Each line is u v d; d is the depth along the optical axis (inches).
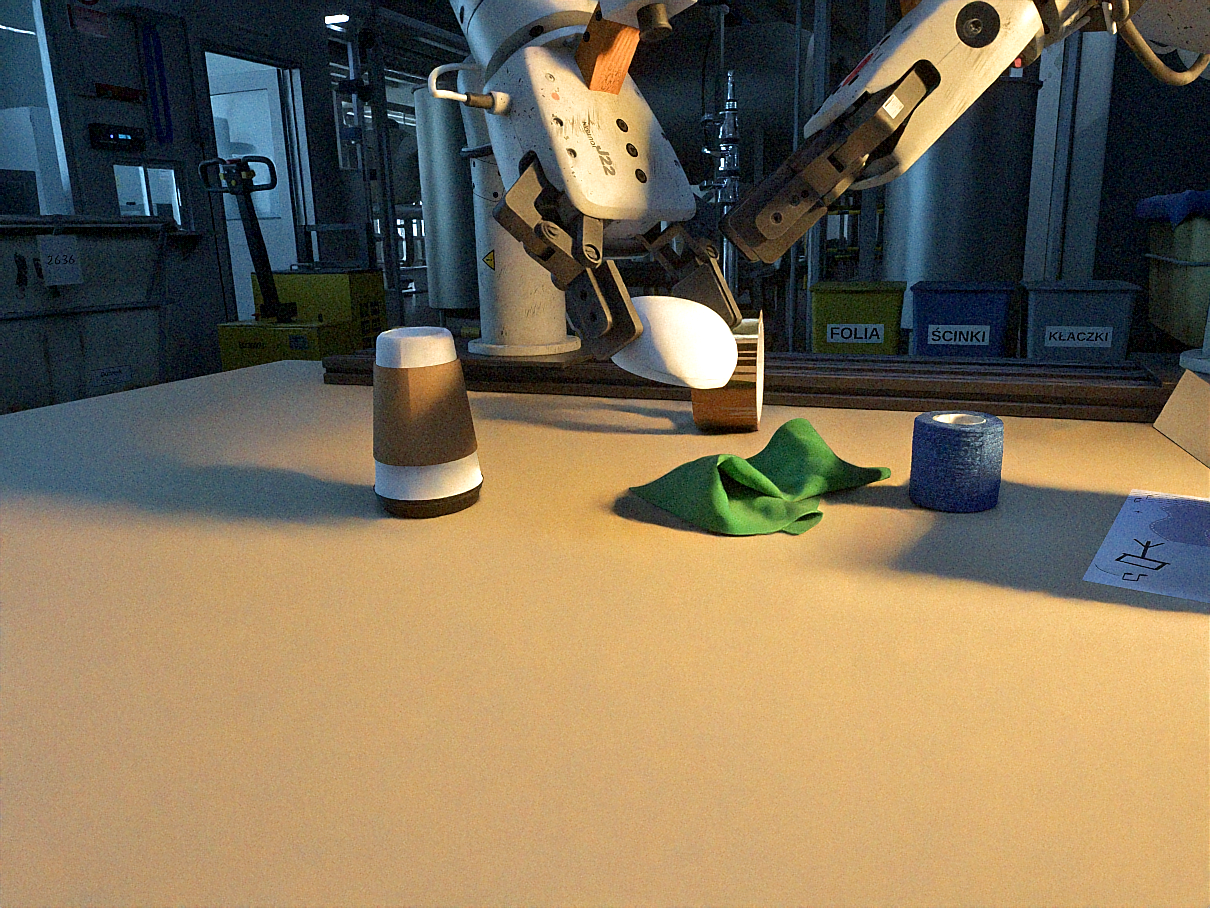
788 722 11.79
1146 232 209.75
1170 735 11.26
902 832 9.59
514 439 28.53
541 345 37.33
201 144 208.55
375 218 436.61
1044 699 12.18
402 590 16.55
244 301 264.42
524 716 12.11
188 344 211.28
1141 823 9.64
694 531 19.36
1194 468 23.18
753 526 19.17
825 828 9.69
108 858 9.52
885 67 16.47
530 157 18.00
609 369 34.99
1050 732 11.39
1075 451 25.20
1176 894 8.61
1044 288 138.20
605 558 17.90
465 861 9.33
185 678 13.42
